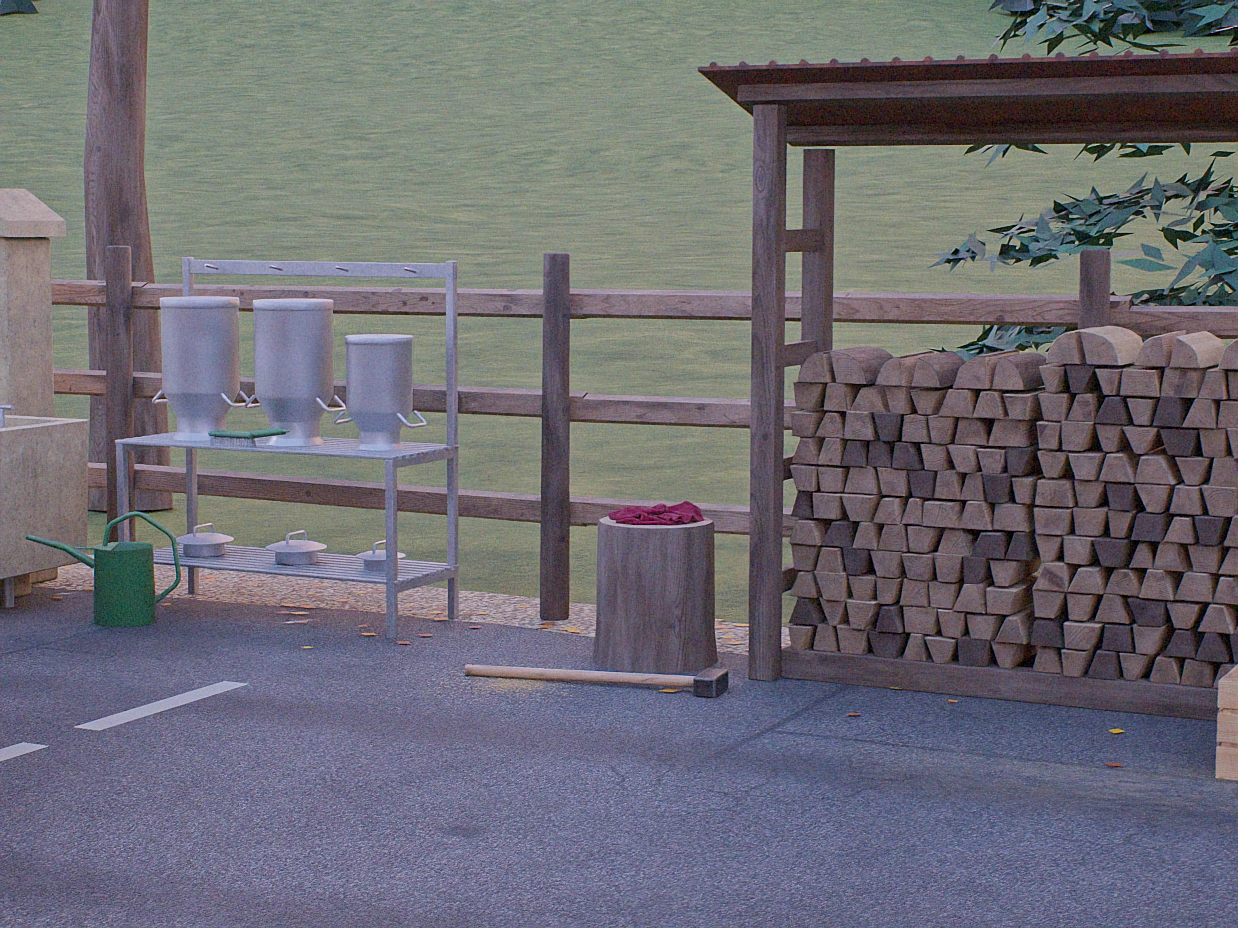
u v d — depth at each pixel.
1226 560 6.404
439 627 7.861
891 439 6.797
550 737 6.235
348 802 5.549
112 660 7.274
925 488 6.786
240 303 8.562
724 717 6.486
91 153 10.659
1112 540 6.535
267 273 8.227
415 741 6.184
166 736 6.233
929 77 6.574
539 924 4.609
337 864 5.025
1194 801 5.579
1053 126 6.836
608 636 7.175
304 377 7.865
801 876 4.945
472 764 5.931
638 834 5.273
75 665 7.193
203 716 6.479
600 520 7.248
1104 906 4.738
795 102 6.802
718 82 6.868
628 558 7.100
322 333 7.894
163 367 8.102
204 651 7.425
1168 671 6.520
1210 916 4.672
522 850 5.139
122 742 6.162
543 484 7.949
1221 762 5.798
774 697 6.752
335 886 4.863
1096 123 6.779
